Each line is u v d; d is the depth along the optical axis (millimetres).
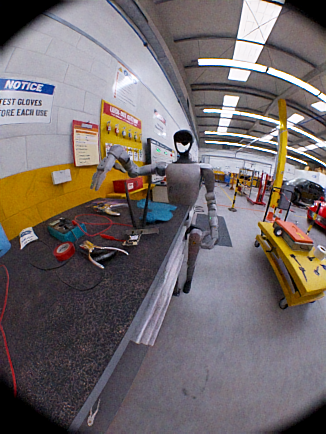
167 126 1855
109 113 615
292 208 3558
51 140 307
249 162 8555
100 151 694
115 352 62
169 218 407
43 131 235
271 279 891
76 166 534
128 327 98
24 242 173
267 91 1750
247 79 1579
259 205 3601
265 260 1182
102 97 482
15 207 194
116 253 225
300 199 3804
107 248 227
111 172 871
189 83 2439
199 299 836
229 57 880
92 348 55
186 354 401
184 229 518
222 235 1813
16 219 203
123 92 635
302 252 665
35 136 204
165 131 1814
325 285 260
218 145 8836
